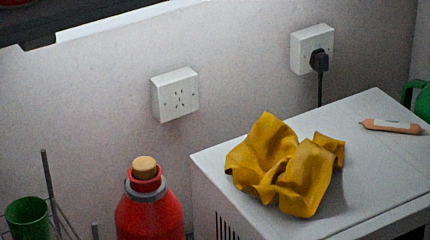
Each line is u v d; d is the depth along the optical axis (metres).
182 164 1.743
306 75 1.797
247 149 1.588
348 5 1.756
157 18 1.527
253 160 1.577
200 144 1.740
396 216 1.464
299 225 1.450
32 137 1.518
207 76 1.657
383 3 1.806
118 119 1.598
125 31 1.505
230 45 1.647
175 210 1.464
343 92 1.884
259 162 1.564
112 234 1.741
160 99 1.577
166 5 1.355
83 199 1.654
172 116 1.613
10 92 1.448
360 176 1.554
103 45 1.497
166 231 1.449
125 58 1.535
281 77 1.762
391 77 1.942
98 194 1.667
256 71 1.717
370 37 1.839
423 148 1.617
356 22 1.793
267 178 1.516
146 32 1.530
